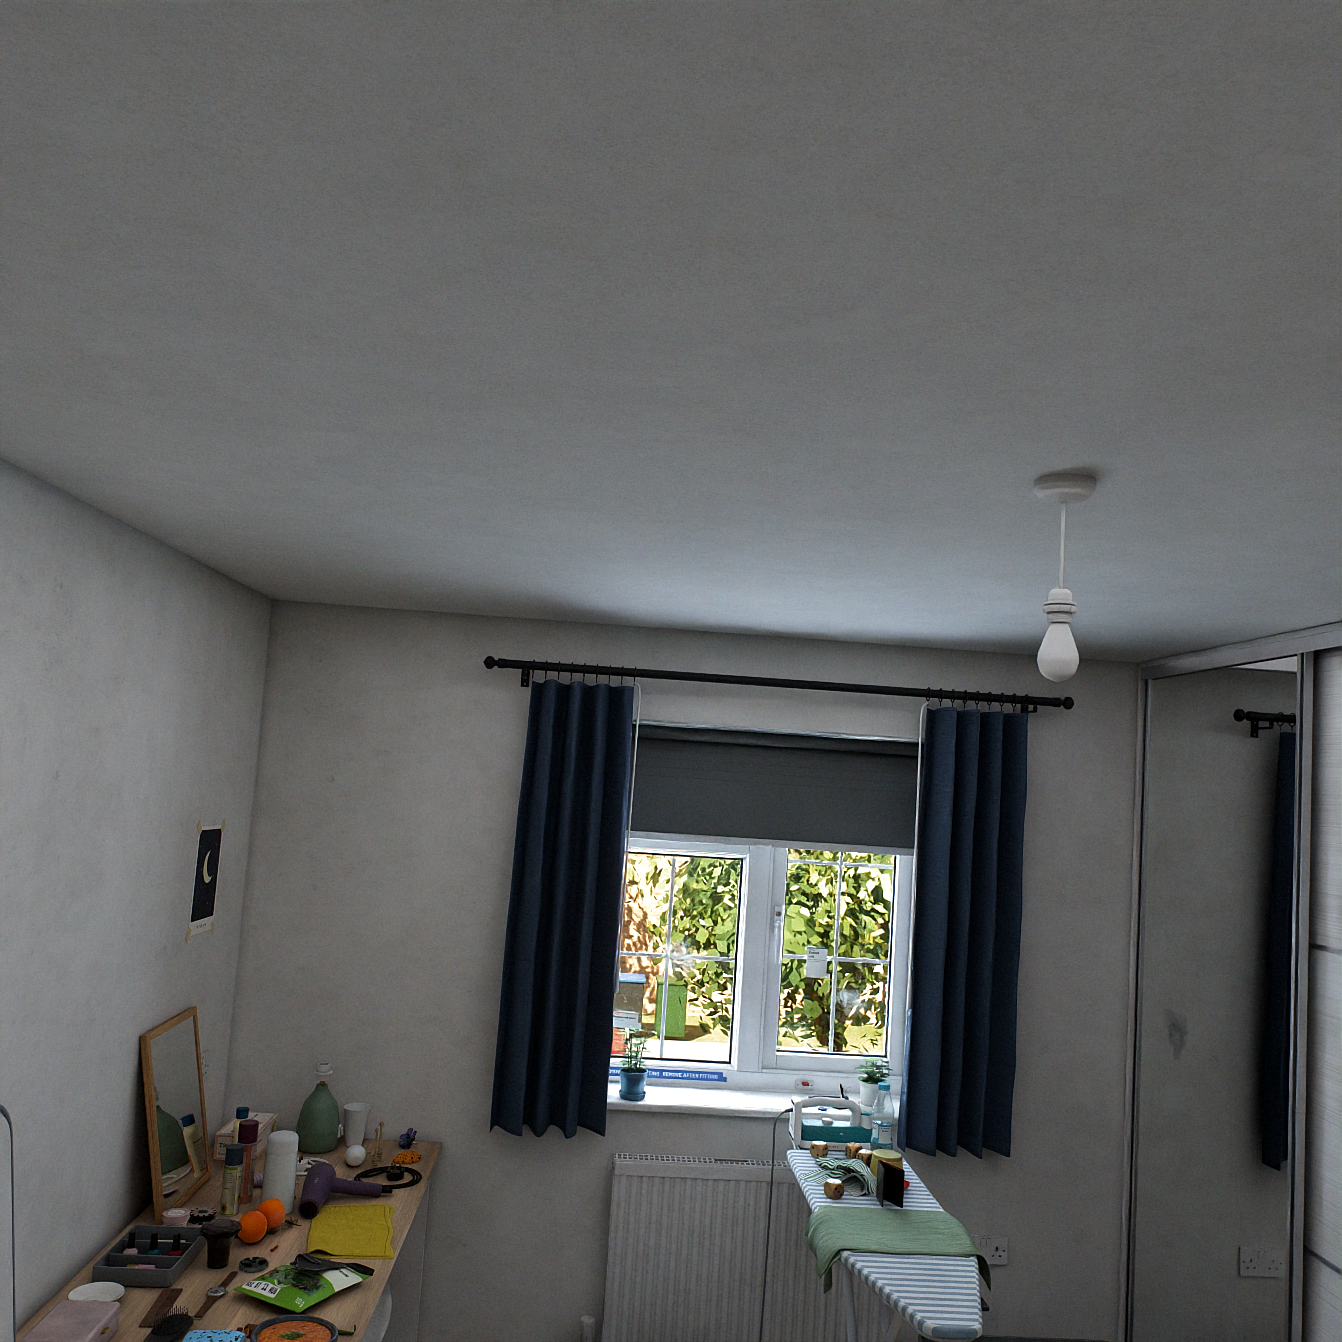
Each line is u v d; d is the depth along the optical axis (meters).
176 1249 2.673
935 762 3.780
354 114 0.890
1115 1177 3.794
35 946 2.337
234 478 2.118
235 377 1.540
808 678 3.873
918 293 1.142
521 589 3.217
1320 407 1.385
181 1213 2.864
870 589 2.848
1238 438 1.519
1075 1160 3.791
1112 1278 3.767
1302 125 0.823
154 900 2.952
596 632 3.846
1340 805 2.897
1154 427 1.497
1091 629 3.262
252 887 3.715
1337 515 1.870
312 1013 3.693
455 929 3.740
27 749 2.248
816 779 3.977
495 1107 3.628
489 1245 3.665
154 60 0.836
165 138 0.943
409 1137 3.591
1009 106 0.824
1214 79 0.778
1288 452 1.564
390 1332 3.594
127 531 2.634
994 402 1.442
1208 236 0.991
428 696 3.797
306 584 3.393
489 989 3.731
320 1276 2.567
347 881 3.733
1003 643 3.679
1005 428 1.541
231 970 3.628
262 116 0.901
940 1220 2.886
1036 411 1.466
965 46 0.761
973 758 3.722
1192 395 1.373
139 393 1.639
